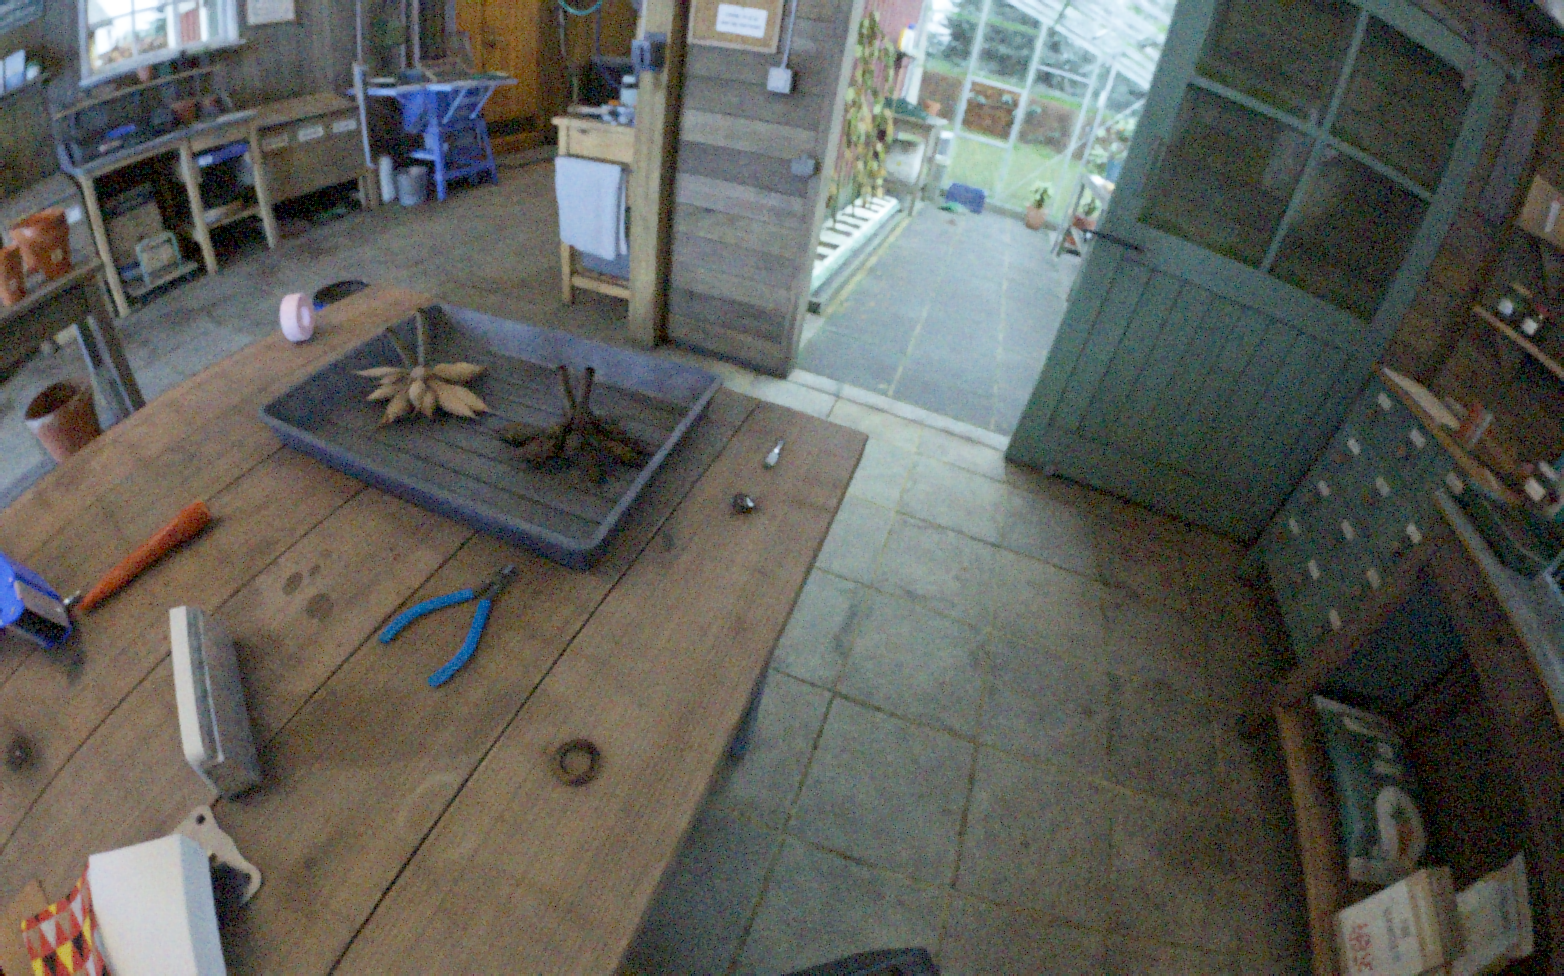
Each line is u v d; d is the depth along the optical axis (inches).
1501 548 26.80
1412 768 38.57
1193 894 39.01
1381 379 51.35
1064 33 188.35
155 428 20.69
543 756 14.58
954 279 150.61
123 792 9.68
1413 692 46.03
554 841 12.88
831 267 127.41
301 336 27.60
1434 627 41.43
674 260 89.02
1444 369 54.20
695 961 33.12
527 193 161.34
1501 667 23.95
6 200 50.55
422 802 12.79
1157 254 63.44
